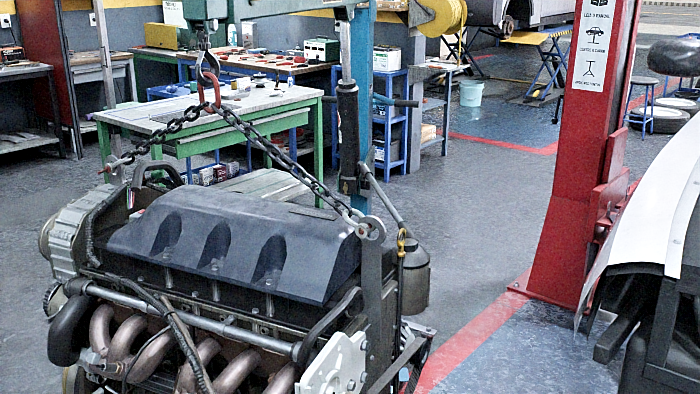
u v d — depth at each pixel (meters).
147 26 6.467
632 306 1.554
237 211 1.189
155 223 1.238
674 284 1.320
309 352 1.005
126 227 1.285
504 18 6.813
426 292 1.368
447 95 5.737
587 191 3.250
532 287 3.501
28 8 5.637
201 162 5.729
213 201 1.233
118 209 1.411
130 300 1.235
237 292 1.174
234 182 4.640
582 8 3.018
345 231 1.119
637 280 1.659
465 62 9.482
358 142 2.407
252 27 5.996
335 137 5.478
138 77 6.916
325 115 5.888
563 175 3.308
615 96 3.173
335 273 1.091
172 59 6.192
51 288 1.417
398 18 5.093
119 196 1.373
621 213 1.509
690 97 7.623
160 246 1.240
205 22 1.124
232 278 1.136
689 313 1.567
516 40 7.557
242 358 1.133
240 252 1.149
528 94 8.316
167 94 4.445
